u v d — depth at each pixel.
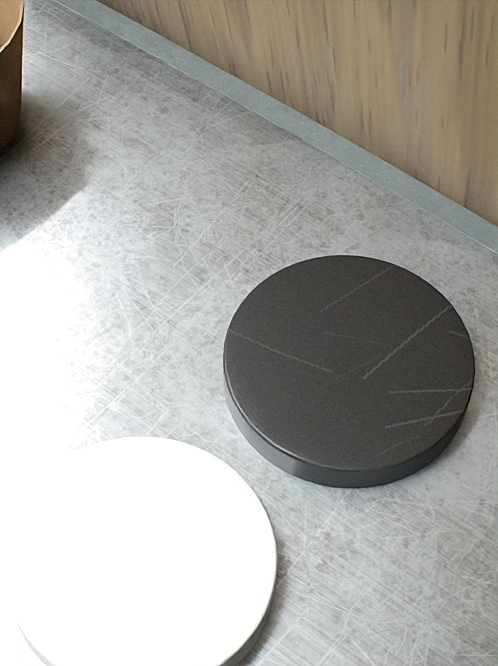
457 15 0.369
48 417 0.432
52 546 0.392
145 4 0.502
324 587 0.401
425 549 0.408
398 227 0.477
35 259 0.467
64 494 0.401
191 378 0.441
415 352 0.431
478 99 0.402
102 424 0.431
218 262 0.467
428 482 0.421
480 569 0.405
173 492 0.402
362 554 0.407
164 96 0.510
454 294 0.461
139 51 0.524
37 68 0.518
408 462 0.411
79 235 0.473
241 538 0.394
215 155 0.494
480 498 0.418
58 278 0.462
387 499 0.418
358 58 0.430
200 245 0.471
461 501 0.417
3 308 0.455
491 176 0.439
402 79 0.423
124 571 0.388
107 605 0.382
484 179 0.444
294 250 0.470
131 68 0.518
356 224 0.477
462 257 0.470
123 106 0.507
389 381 0.425
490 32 0.365
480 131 0.418
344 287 0.445
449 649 0.390
